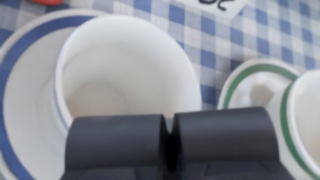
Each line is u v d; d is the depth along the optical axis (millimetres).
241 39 352
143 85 255
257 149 77
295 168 276
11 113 221
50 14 245
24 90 230
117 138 79
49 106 240
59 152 235
